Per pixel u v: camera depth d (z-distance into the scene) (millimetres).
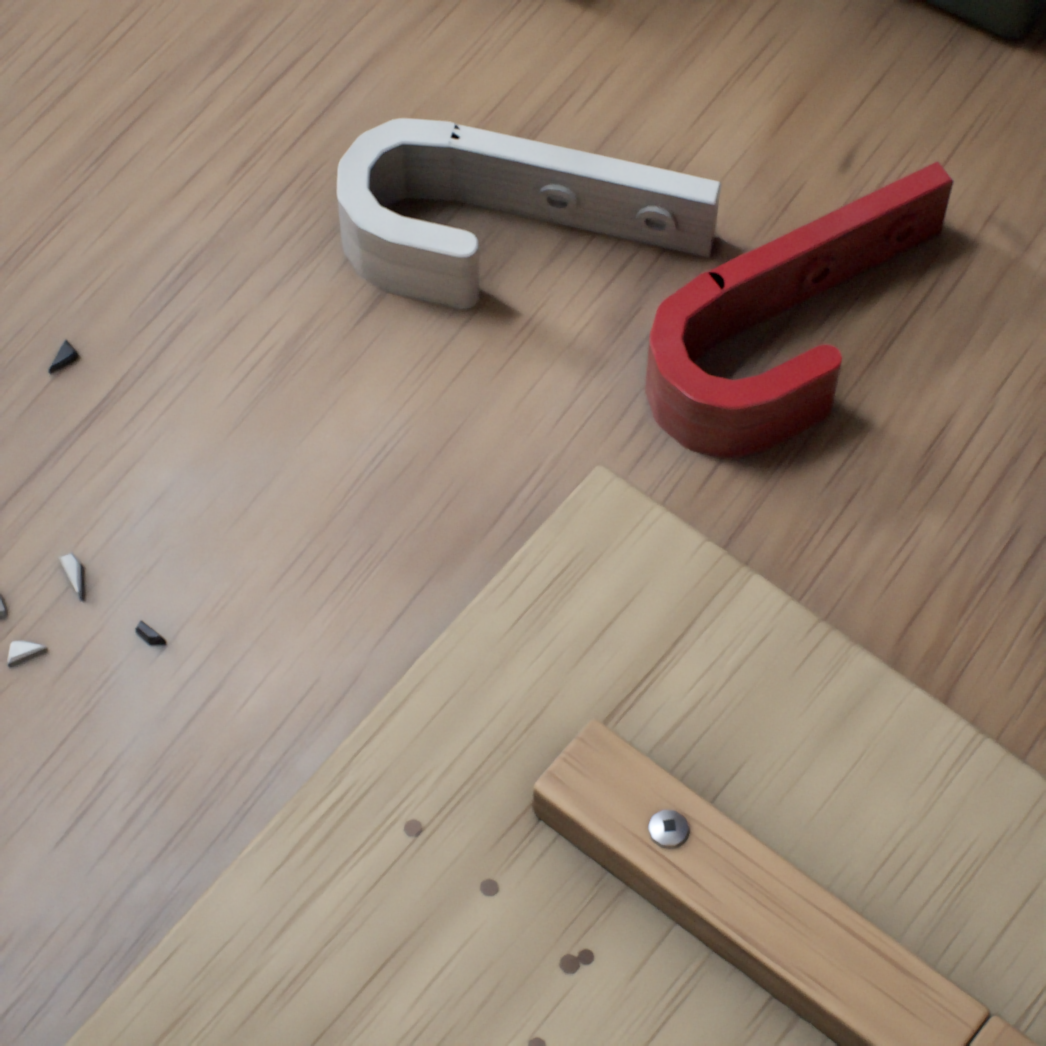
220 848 378
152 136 446
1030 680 393
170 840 379
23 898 374
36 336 425
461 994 351
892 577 402
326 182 441
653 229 429
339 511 408
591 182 423
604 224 433
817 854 362
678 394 402
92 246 434
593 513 390
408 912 357
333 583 401
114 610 398
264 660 394
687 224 426
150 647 395
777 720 373
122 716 389
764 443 411
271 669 393
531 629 380
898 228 423
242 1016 349
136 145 445
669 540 388
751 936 345
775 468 412
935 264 433
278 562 403
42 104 450
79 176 442
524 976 353
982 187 441
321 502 408
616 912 357
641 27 459
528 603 382
